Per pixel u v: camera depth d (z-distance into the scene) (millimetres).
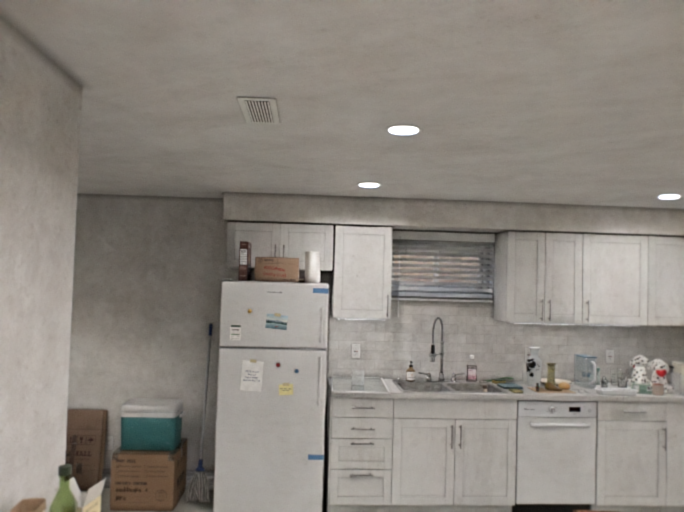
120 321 4822
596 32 1539
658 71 1797
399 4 1420
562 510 4438
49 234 1876
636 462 4404
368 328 4920
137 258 4850
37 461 1834
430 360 4653
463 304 4972
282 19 1520
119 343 4814
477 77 1901
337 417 4290
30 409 1778
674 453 4415
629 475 4397
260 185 4181
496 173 3493
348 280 4613
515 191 4122
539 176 3546
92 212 4845
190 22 1552
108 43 1705
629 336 5039
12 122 1618
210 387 4839
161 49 1741
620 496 4387
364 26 1548
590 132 2521
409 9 1445
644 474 4404
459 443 4330
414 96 2113
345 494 4277
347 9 1454
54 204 1906
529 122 2399
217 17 1518
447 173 3538
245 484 4135
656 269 4753
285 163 3378
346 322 4912
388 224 4592
